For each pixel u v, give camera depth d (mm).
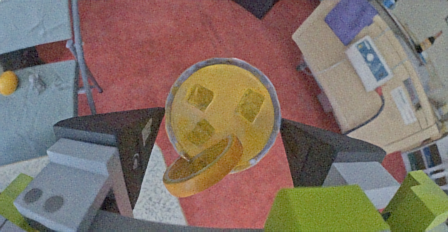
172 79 1215
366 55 859
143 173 76
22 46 336
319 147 66
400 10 1864
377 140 959
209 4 1685
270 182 1171
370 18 818
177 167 108
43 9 316
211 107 114
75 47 458
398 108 814
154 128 94
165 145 1034
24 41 332
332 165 56
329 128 1590
